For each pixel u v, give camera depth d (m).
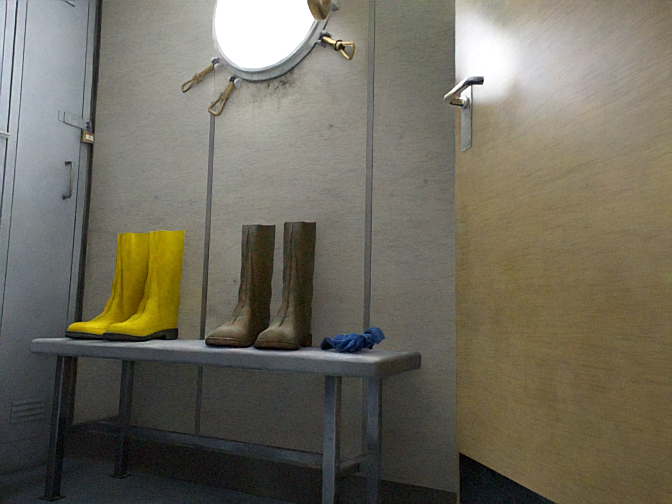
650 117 0.775
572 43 0.943
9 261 1.868
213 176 1.885
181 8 2.040
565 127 0.947
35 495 1.641
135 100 2.101
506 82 1.134
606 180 0.847
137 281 1.823
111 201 2.103
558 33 0.981
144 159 2.046
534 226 1.015
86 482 1.762
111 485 1.733
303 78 1.757
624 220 0.809
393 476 1.481
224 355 1.356
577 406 0.885
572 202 0.919
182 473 1.806
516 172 1.081
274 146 1.781
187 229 1.913
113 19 2.205
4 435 1.840
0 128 1.858
